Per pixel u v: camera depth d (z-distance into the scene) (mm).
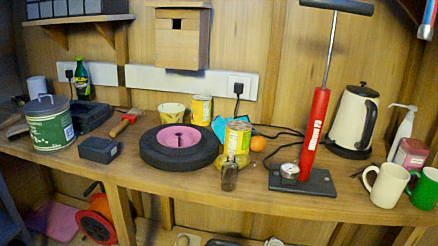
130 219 776
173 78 980
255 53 911
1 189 754
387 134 899
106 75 1038
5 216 862
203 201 596
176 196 608
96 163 670
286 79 925
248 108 1006
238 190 602
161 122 905
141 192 1332
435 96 648
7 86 1130
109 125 898
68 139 726
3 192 763
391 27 753
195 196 595
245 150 713
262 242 1226
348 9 444
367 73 842
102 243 1102
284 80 928
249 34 887
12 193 1216
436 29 636
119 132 828
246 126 708
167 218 1241
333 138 786
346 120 735
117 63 1004
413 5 600
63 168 670
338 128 765
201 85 967
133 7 931
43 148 679
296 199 573
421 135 711
